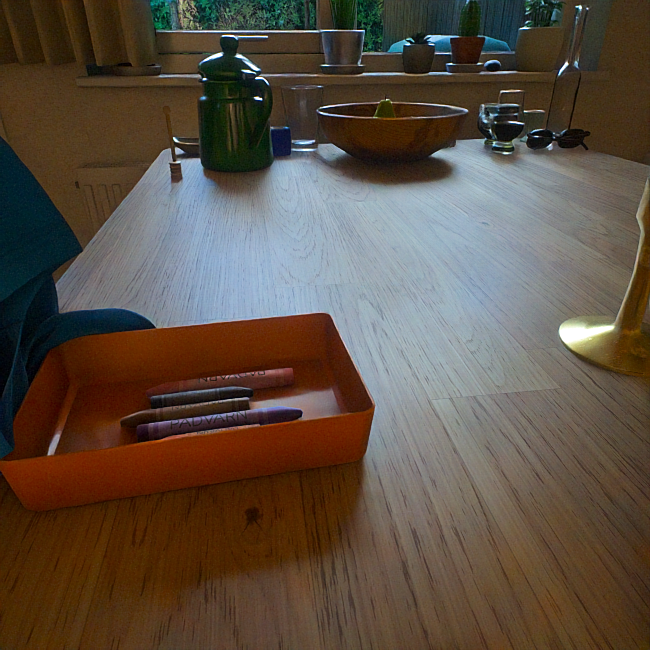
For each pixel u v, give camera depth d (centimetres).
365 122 86.6
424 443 27.5
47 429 27.0
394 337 37.6
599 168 90.6
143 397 30.5
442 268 49.5
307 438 24.3
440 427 28.6
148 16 114.8
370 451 26.9
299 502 23.9
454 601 19.6
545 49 132.1
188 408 28.0
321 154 104.3
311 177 85.4
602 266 49.8
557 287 45.5
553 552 21.5
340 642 18.3
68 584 20.3
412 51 130.1
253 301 43.1
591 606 19.5
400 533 22.4
